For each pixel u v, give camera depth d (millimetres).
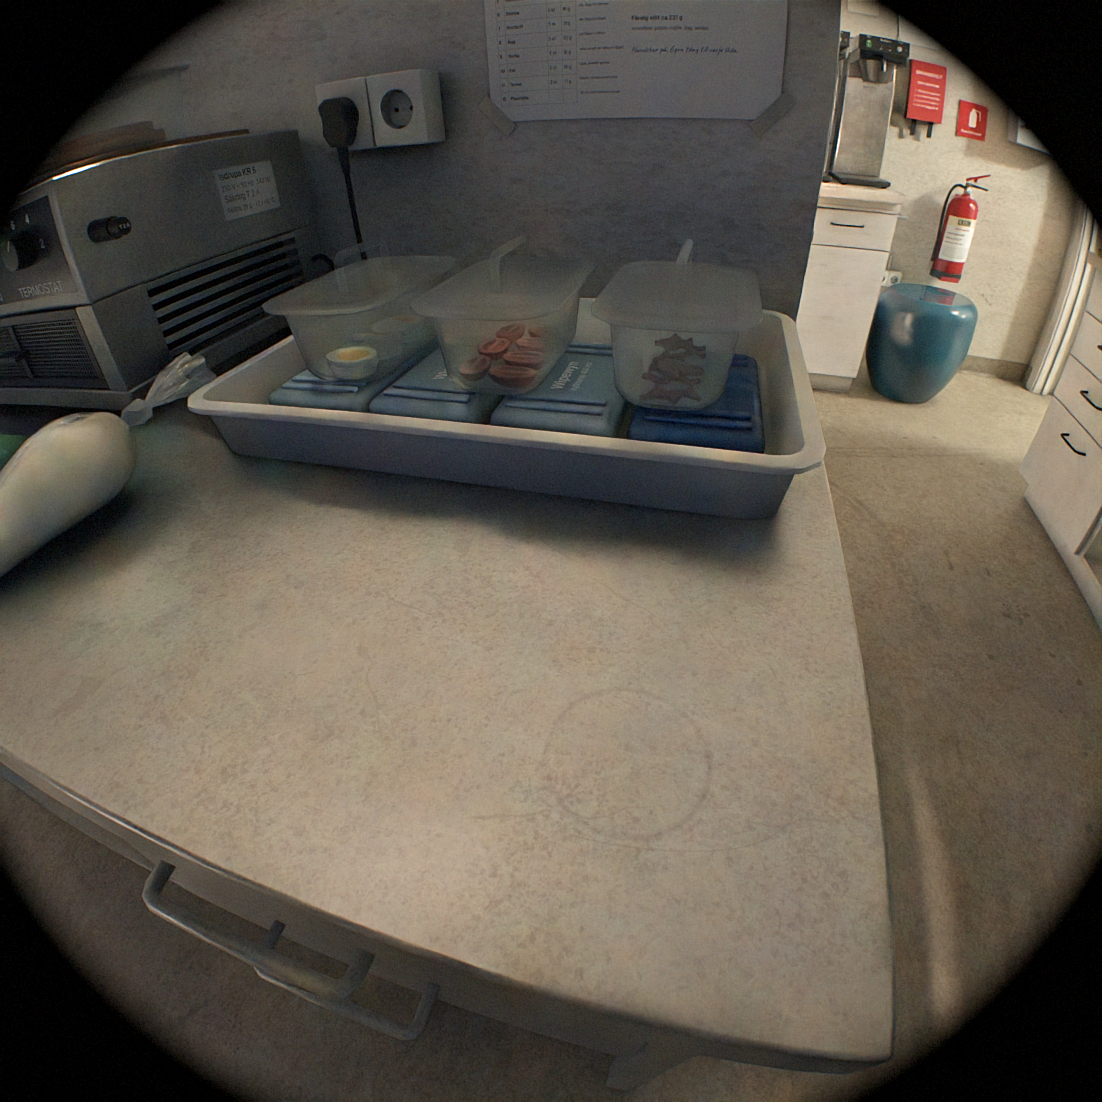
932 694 1254
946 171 2257
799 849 185
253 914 404
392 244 675
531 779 211
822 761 211
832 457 2111
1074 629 1373
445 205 628
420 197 629
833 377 2558
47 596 301
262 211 566
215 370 581
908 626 1425
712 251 584
